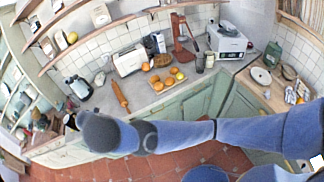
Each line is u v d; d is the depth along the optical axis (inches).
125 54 32.12
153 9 26.13
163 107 31.06
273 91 20.79
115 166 43.86
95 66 35.48
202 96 39.60
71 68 30.37
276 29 22.74
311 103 2.78
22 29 9.62
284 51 23.25
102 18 24.41
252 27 33.18
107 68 38.55
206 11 41.56
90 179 36.71
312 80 13.15
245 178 6.67
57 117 28.02
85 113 9.27
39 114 17.85
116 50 36.15
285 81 21.36
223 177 28.85
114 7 27.10
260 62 29.26
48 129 20.14
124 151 6.51
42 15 13.75
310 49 11.37
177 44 37.06
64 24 21.19
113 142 5.84
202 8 39.68
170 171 40.48
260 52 33.69
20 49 10.35
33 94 18.99
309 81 14.68
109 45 33.71
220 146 44.11
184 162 42.62
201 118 57.01
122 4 27.67
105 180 37.51
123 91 31.41
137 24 33.82
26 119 22.95
